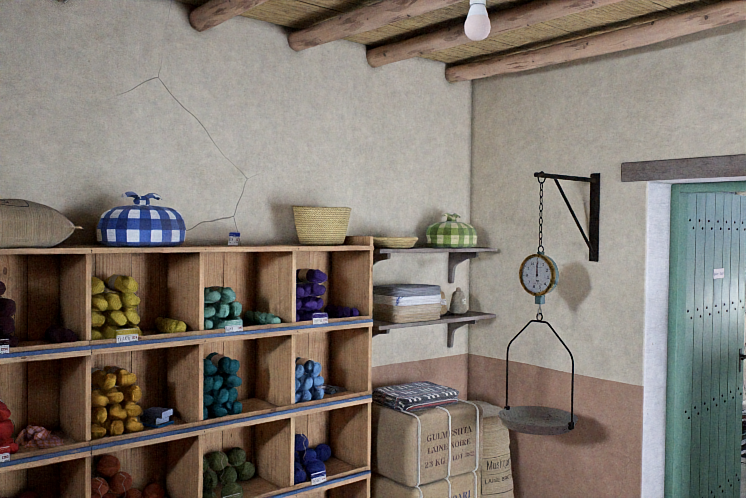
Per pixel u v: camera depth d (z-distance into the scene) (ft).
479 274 15.364
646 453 12.562
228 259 11.724
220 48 11.581
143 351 10.827
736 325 15.195
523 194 14.442
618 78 12.799
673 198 12.831
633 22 11.892
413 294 13.211
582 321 13.401
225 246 10.615
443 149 14.979
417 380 14.665
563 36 12.788
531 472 14.330
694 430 13.650
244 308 11.942
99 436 9.459
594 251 13.159
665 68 12.118
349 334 12.693
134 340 9.542
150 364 10.904
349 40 13.188
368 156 13.659
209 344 11.541
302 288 11.602
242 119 11.872
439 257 14.990
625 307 12.720
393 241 12.943
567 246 13.647
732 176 11.265
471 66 14.376
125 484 10.369
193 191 11.341
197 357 10.258
